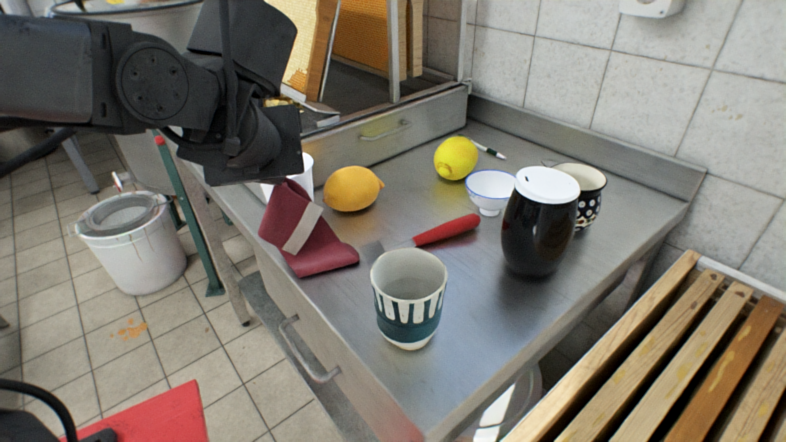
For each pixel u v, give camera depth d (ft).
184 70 0.856
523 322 1.585
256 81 1.063
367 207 2.255
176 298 5.556
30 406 4.366
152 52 0.790
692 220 2.243
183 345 4.927
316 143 2.273
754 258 2.081
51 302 5.586
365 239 2.031
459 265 1.855
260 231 1.792
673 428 1.422
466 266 1.848
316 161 2.329
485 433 2.495
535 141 2.781
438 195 2.323
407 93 3.266
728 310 1.822
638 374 1.591
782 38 1.682
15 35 0.622
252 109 1.088
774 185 1.897
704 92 1.966
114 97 0.774
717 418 1.793
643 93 2.181
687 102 2.038
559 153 2.665
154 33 3.997
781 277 2.021
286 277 1.864
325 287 1.777
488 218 2.130
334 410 3.526
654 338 1.720
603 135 2.415
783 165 1.843
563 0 2.314
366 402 1.686
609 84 2.300
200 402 1.397
